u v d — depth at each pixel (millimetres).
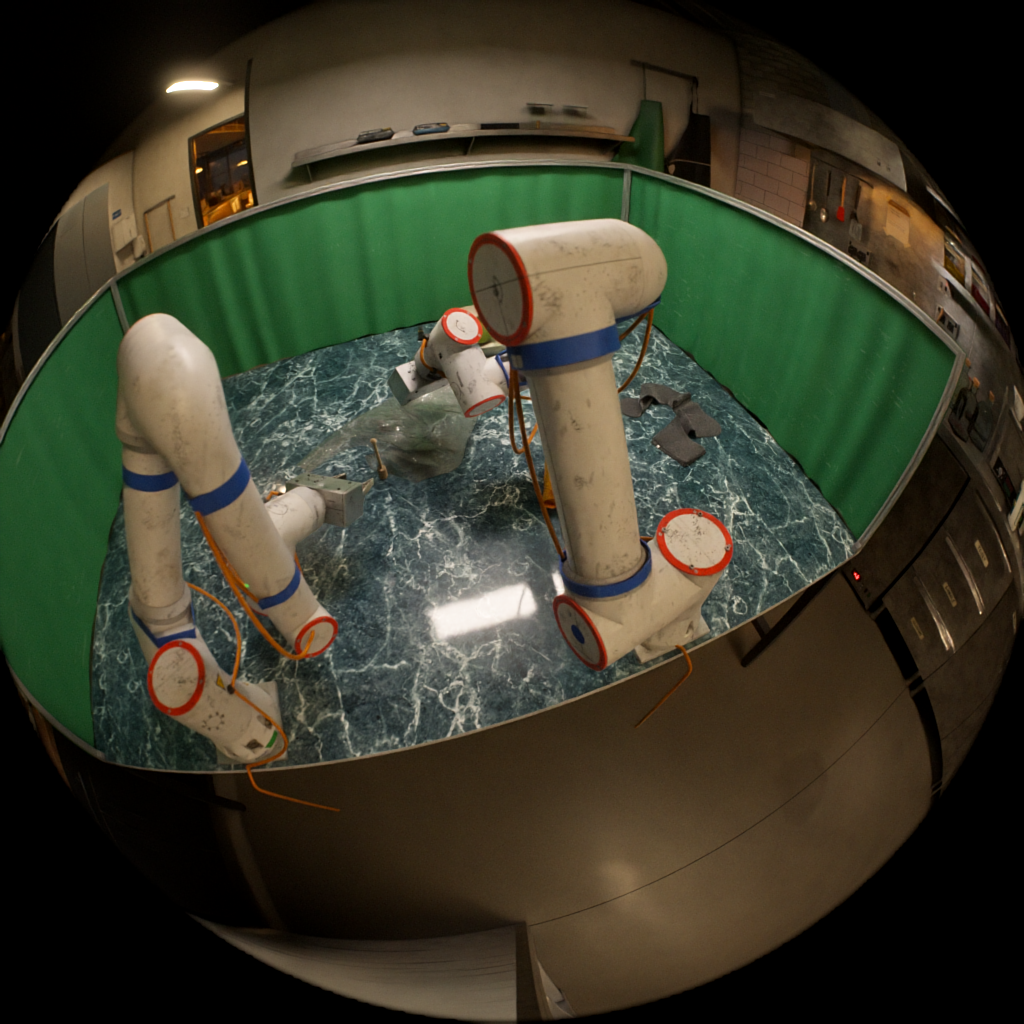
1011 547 533
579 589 529
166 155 1894
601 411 442
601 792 1110
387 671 702
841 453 865
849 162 1070
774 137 1481
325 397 1229
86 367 798
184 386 325
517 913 834
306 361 1382
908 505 1128
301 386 1278
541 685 688
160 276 991
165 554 475
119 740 516
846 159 1059
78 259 1081
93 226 1119
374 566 846
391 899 849
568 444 456
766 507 928
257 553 460
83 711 498
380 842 990
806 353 889
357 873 903
